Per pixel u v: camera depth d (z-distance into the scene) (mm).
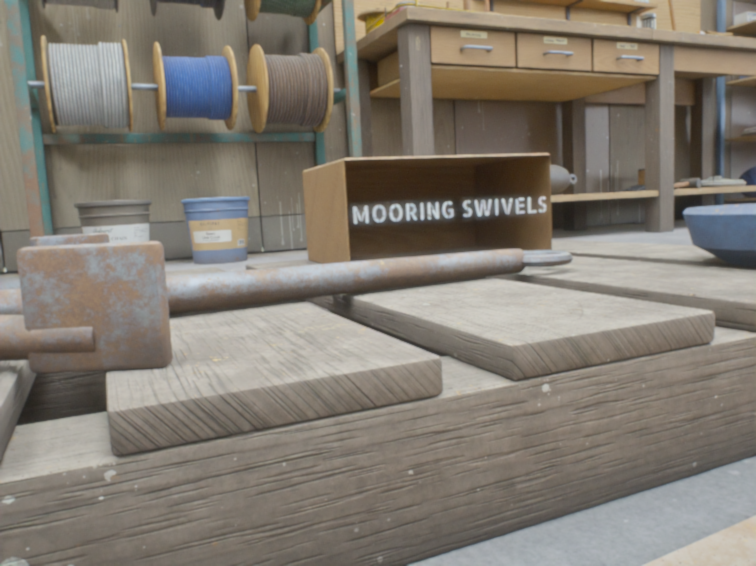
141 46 2591
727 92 4004
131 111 2220
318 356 345
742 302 445
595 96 3470
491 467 351
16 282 550
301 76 2450
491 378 363
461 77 2589
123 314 330
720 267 689
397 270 586
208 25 2690
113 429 268
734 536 338
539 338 361
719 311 462
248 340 398
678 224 3529
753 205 740
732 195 4110
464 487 345
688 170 3925
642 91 3605
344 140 2988
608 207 3687
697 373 412
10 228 2460
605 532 358
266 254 2828
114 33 2545
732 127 4052
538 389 359
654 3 3492
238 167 2798
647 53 2775
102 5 2243
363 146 2890
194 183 2728
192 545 287
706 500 388
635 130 3717
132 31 2571
